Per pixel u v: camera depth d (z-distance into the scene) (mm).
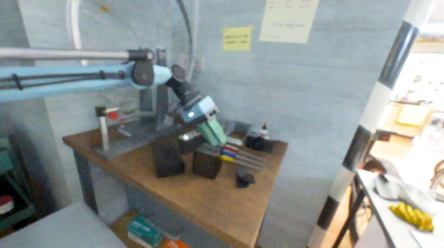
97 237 493
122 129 740
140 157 578
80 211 570
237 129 883
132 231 871
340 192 841
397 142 3784
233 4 814
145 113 737
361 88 662
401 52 614
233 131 878
